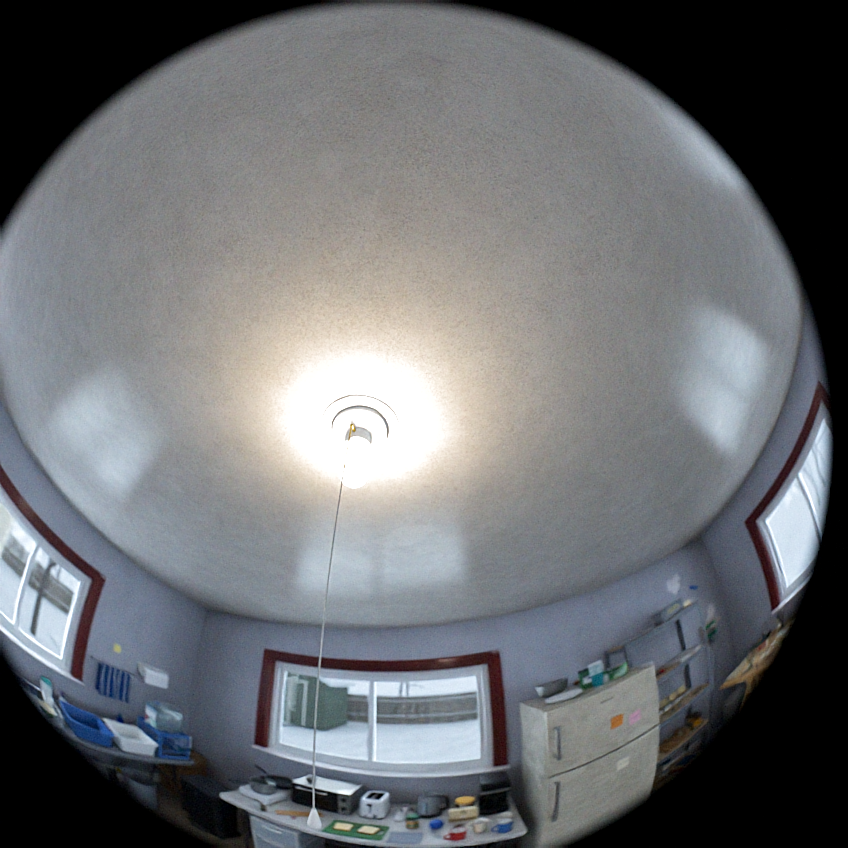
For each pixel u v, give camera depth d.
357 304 0.407
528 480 0.687
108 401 0.503
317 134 0.213
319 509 0.770
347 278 0.378
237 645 1.955
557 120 0.152
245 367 0.475
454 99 0.164
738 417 0.495
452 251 0.347
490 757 0.953
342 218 0.314
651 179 0.161
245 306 0.397
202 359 0.456
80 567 0.987
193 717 1.233
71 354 0.384
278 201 0.285
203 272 0.345
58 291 0.252
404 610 1.522
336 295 0.396
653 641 1.103
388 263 0.363
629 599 1.504
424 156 0.245
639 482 0.724
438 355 0.466
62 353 0.372
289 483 0.696
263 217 0.299
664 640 1.042
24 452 0.645
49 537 0.764
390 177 0.271
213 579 1.371
